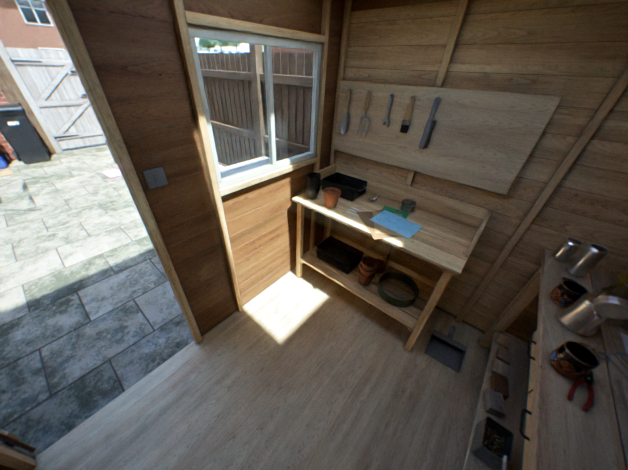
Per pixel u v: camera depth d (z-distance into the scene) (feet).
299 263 7.215
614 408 2.362
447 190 5.339
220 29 3.439
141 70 3.001
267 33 3.913
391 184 5.982
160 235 3.926
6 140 14.801
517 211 4.673
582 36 3.360
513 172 4.333
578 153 3.766
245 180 4.877
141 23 2.830
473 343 5.956
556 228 4.401
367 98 5.344
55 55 14.946
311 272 7.821
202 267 5.010
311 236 7.846
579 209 4.101
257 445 4.227
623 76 3.218
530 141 4.020
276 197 5.875
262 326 6.149
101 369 5.193
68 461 3.987
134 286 7.121
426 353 5.697
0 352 5.424
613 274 3.970
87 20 2.514
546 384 2.521
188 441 4.242
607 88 3.406
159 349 5.592
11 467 3.643
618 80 3.256
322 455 4.147
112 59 2.769
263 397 4.838
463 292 6.106
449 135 4.734
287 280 7.495
